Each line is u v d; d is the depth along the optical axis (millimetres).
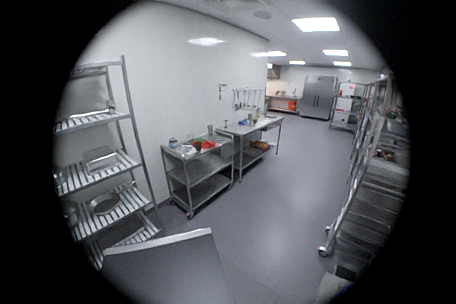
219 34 2097
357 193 1199
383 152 2186
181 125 2055
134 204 1338
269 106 9360
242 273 1376
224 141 2083
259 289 1240
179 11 1560
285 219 1975
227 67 2413
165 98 1778
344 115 6513
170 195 2151
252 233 1791
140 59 1438
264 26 2272
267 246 1635
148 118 1687
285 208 2153
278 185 2636
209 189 2232
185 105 2018
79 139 1216
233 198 2340
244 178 2820
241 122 2770
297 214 2047
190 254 748
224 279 643
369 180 1520
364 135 2252
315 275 1317
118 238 1418
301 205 2199
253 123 2828
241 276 1350
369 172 1021
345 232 1250
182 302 546
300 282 1272
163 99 1762
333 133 5357
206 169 2080
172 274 652
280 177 2856
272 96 8433
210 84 2246
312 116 7245
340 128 5998
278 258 1505
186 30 1709
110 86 1266
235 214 2058
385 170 1151
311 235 1738
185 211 2093
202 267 690
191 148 1857
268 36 2826
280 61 6437
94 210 1221
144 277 624
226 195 2400
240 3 1461
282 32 2520
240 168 2554
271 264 1450
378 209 1189
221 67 2316
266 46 3095
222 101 2535
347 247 1550
